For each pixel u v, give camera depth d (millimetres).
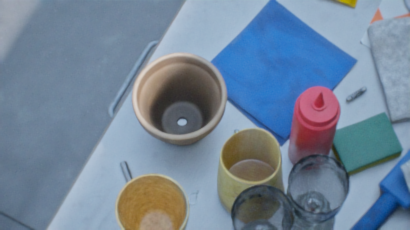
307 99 1235
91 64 2405
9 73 2399
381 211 1327
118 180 1382
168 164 1389
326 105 1232
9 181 2306
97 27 2438
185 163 1389
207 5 1472
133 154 1394
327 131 1247
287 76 1425
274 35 1446
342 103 1418
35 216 2276
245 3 1473
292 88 1418
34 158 2324
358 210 1364
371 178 1379
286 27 1451
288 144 1397
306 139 1273
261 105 1410
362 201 1368
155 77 1352
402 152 1392
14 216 2277
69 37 2430
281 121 1401
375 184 1376
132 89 1428
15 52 2418
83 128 2349
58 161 2322
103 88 2383
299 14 1466
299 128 1259
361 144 1371
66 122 2354
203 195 1373
